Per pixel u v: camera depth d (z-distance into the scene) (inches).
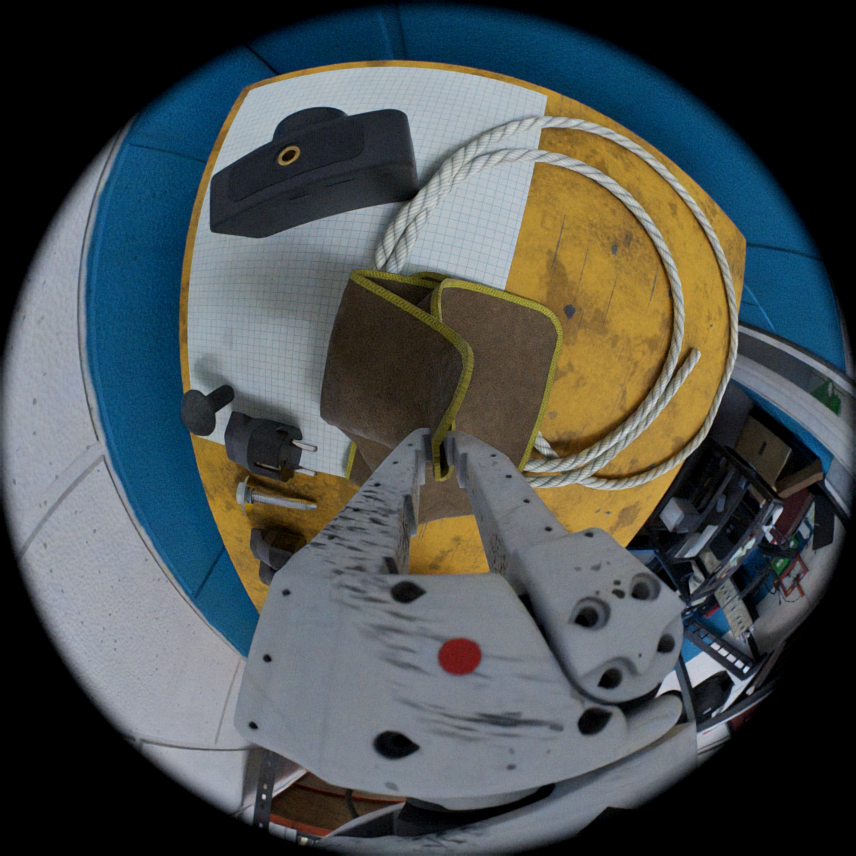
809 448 20.52
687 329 5.28
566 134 3.28
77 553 2.47
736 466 33.12
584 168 3.54
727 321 4.84
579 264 4.99
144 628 4.60
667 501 55.52
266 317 5.75
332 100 2.92
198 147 3.06
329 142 2.42
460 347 3.71
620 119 3.42
